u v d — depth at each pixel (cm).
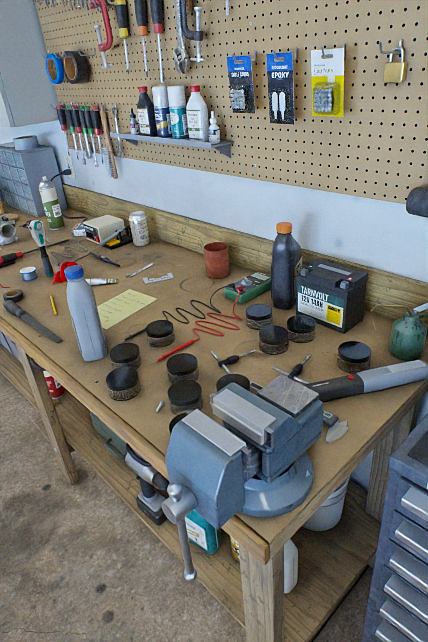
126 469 165.2
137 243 174.7
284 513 71.1
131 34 144.6
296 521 71.3
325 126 108.2
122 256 168.5
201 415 66.6
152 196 175.8
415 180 97.9
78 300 102.5
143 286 145.2
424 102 90.4
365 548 132.5
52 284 152.2
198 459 62.2
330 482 76.1
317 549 133.4
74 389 104.9
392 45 90.5
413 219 103.9
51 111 196.6
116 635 140.6
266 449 66.9
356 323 115.2
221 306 129.8
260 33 110.9
